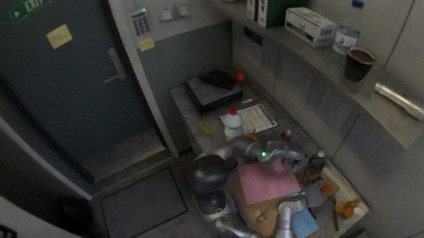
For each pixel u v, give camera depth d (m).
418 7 0.376
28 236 0.579
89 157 1.749
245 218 0.943
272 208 0.969
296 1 0.668
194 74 1.539
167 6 1.016
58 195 1.541
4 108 0.828
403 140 0.419
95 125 1.564
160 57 1.279
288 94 1.163
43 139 1.254
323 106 0.945
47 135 1.291
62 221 1.447
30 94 1.011
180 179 2.006
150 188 1.936
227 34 1.416
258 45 1.188
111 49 1.209
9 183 0.984
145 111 1.751
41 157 1.188
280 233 0.662
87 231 1.642
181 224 1.751
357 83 0.533
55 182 1.429
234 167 1.089
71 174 1.587
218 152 0.822
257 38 1.160
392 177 0.730
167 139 1.875
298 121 1.195
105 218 1.731
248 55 1.349
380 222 0.879
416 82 0.497
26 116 1.056
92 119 1.507
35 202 1.244
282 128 1.252
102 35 1.103
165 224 1.744
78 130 1.485
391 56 0.537
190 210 1.829
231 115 0.908
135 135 1.914
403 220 0.736
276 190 1.021
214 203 0.706
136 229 1.695
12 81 0.851
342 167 1.006
